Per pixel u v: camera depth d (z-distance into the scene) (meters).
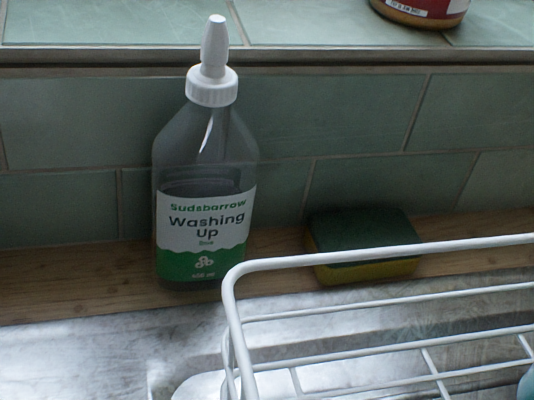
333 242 0.477
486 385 0.435
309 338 0.439
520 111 0.494
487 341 0.467
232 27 0.408
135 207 0.463
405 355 0.447
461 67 0.448
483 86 0.464
